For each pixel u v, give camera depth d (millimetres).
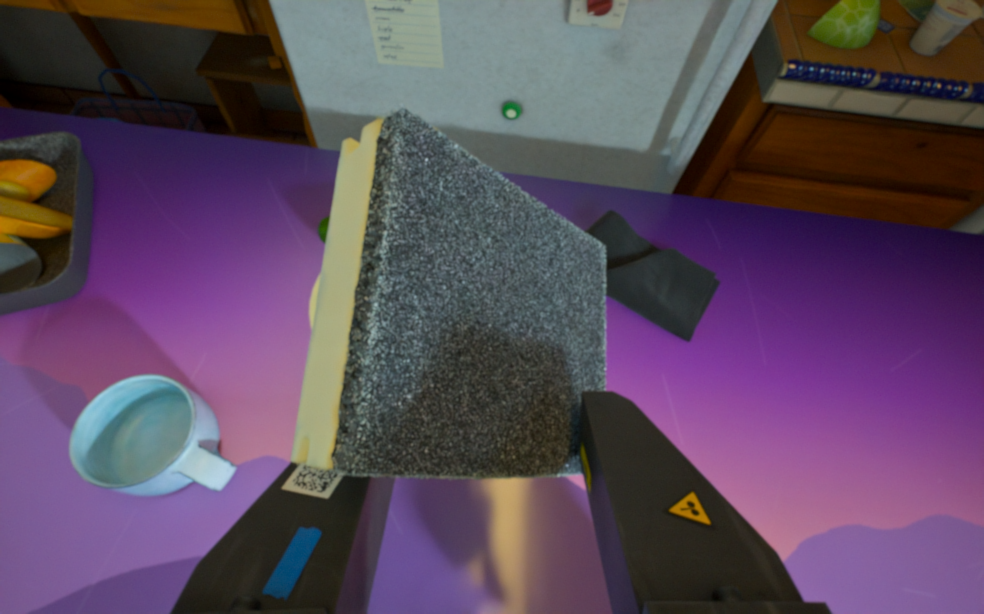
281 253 626
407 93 834
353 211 130
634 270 615
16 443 500
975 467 542
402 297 121
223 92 1515
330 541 115
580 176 956
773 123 927
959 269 672
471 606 454
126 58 1719
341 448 108
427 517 488
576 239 189
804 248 675
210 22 1004
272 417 527
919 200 1057
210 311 582
